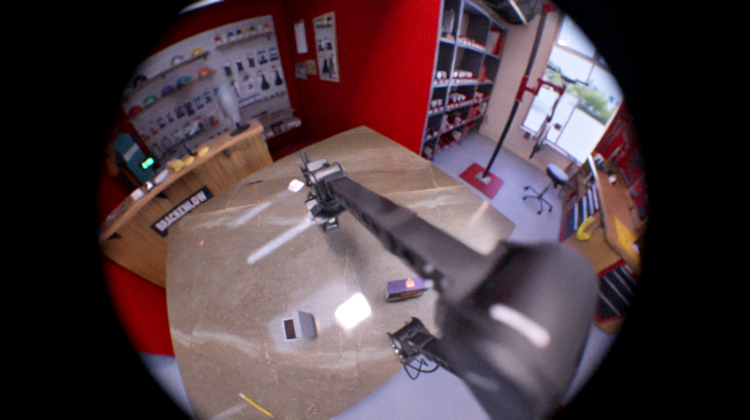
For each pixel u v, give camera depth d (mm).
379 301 570
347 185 274
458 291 88
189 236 710
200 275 582
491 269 94
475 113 2593
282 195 890
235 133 959
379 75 1222
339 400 356
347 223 777
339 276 627
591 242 885
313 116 2595
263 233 740
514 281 70
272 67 1968
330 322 521
